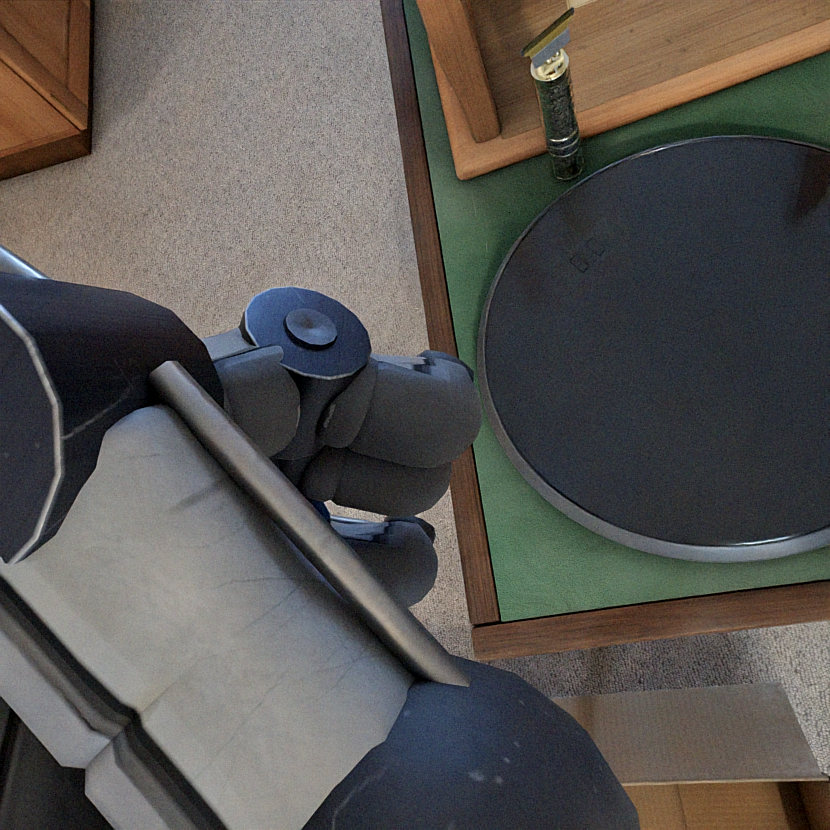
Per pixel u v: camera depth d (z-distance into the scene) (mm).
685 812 1050
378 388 81
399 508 99
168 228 1697
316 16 1748
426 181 675
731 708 913
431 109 699
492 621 542
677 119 617
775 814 1020
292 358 76
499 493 569
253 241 1611
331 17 1732
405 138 697
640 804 1074
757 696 921
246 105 1735
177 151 1760
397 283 1467
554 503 536
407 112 705
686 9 623
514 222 636
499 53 670
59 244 1786
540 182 640
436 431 83
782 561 497
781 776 808
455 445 85
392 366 82
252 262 1595
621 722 934
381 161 1568
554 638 524
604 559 531
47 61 1668
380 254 1500
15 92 1628
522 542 553
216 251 1635
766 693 922
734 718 897
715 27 610
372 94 1629
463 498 575
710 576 507
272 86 1727
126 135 1827
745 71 599
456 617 1236
